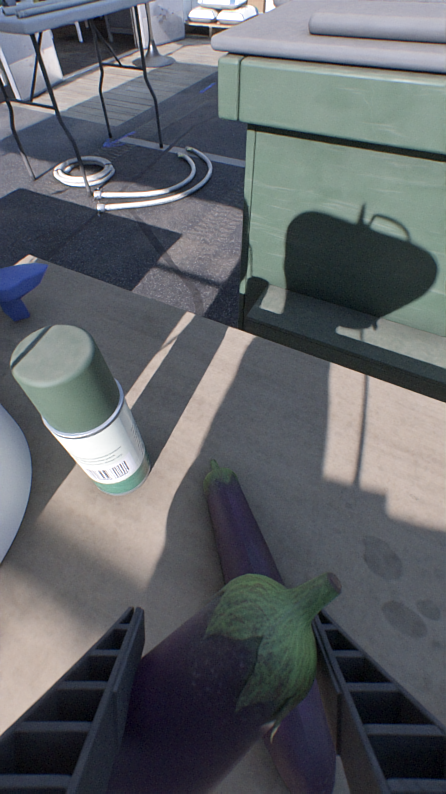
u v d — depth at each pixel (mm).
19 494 305
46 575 287
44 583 284
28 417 378
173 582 282
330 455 345
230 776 219
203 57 4324
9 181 2405
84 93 3549
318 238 542
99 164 2514
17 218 2110
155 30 4575
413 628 262
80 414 214
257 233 586
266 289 641
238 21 4696
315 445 352
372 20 363
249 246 612
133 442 280
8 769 73
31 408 385
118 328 457
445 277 496
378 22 362
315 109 401
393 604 271
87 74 3965
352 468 337
